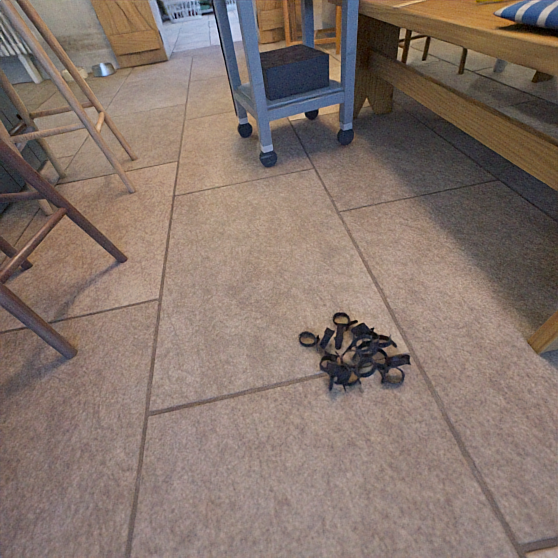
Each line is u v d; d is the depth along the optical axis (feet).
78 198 4.057
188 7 15.111
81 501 1.688
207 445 1.810
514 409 1.767
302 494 1.598
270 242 3.007
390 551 1.419
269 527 1.521
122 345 2.365
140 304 2.651
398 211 3.122
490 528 1.439
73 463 1.824
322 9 9.276
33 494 1.740
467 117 2.653
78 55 9.038
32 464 1.848
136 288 2.777
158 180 4.150
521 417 1.736
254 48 3.078
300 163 4.027
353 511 1.529
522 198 3.052
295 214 3.274
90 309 2.662
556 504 1.477
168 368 2.188
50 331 2.173
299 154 4.205
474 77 5.500
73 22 8.583
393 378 1.965
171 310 2.554
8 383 2.246
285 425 1.842
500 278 2.412
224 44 3.874
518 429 1.697
